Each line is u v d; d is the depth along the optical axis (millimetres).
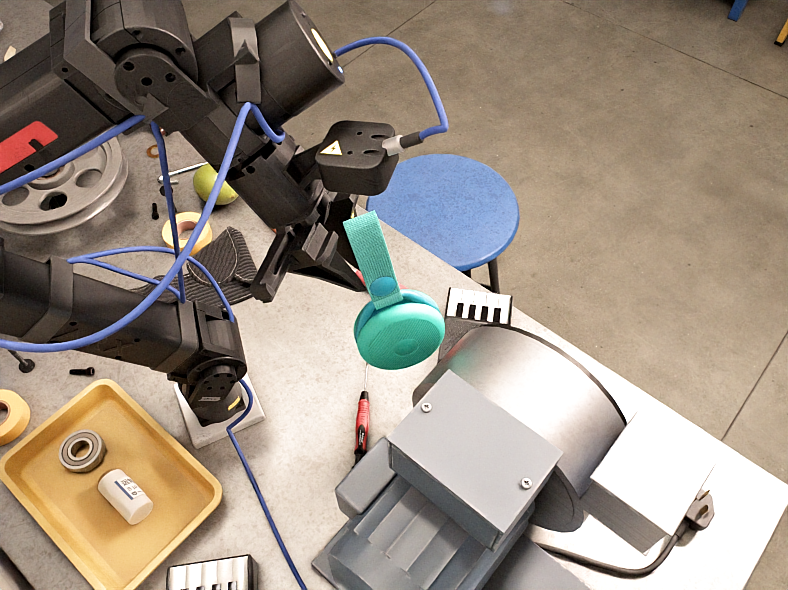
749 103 2340
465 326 793
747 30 2574
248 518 713
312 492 728
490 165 2184
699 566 681
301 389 798
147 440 761
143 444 758
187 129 418
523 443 506
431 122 2302
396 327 595
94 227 942
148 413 782
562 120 2301
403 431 512
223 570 645
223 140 444
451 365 609
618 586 672
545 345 587
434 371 627
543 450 503
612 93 2377
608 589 670
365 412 764
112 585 666
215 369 661
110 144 929
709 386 1731
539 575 667
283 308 863
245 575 642
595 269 1944
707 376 1747
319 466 744
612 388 794
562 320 1848
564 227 2034
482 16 2642
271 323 850
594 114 2316
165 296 857
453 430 512
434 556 527
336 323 849
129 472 740
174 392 797
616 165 2178
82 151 397
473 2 2696
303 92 430
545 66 2465
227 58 412
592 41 2546
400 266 898
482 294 822
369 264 540
